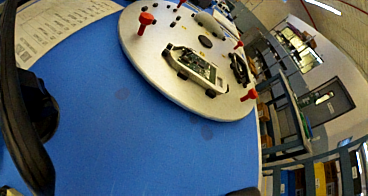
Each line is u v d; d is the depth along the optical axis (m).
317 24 3.397
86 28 0.149
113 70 0.155
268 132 1.861
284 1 3.453
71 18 0.133
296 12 3.542
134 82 0.168
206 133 0.201
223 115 0.194
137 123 0.147
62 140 0.086
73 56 0.123
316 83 2.172
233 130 0.244
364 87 0.871
